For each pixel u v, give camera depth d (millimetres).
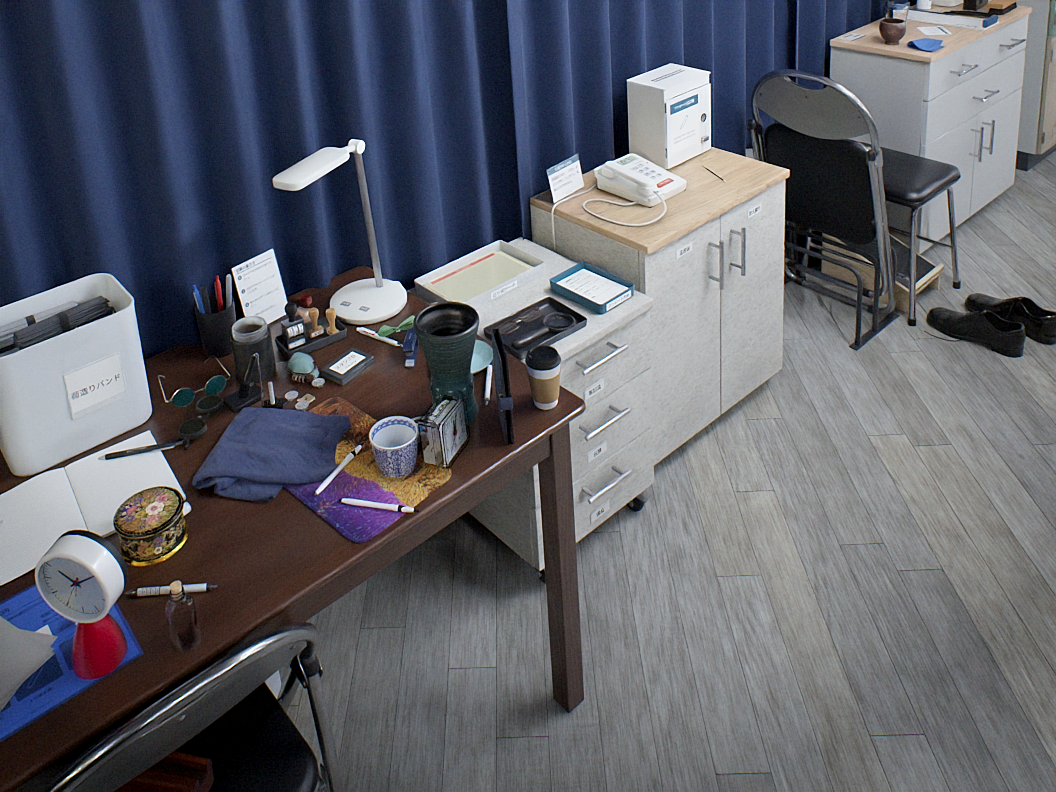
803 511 2395
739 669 1992
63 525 1542
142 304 2021
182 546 1492
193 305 2023
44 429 1673
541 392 1726
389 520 1507
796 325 3179
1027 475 2453
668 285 2411
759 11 3244
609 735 1878
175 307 2025
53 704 1242
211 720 1320
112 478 1646
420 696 1990
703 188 2600
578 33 2732
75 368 1688
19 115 1802
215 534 1511
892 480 2473
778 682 1957
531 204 2630
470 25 2393
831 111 2925
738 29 3143
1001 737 1814
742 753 1823
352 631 2156
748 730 1865
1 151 1736
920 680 1937
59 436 1692
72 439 1708
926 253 3565
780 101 3065
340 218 2309
